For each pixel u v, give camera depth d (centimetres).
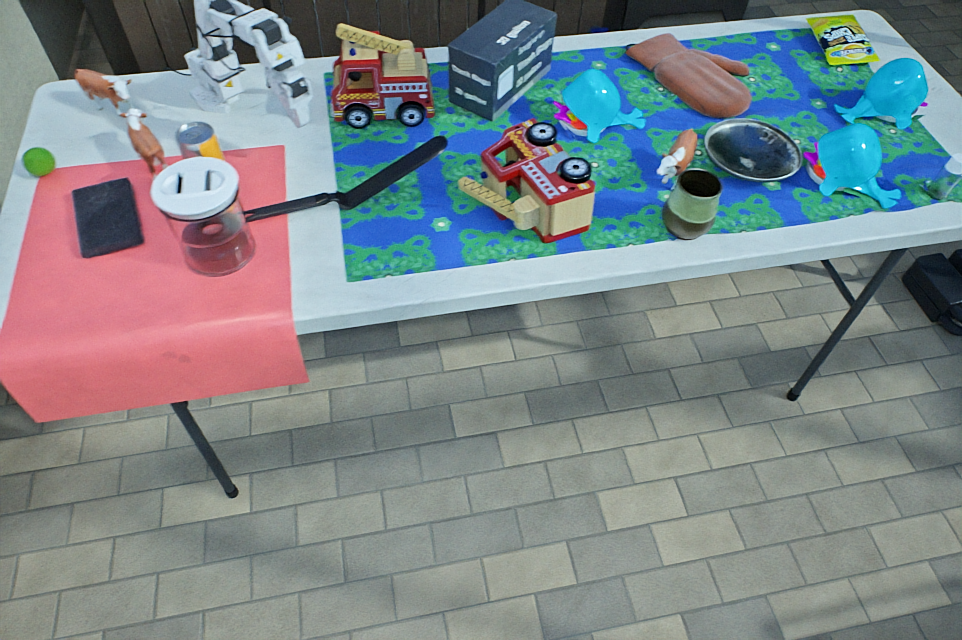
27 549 157.0
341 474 169.9
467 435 177.2
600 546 161.1
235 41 241.3
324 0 236.3
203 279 109.8
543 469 172.2
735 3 291.0
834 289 209.8
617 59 149.4
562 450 175.4
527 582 155.7
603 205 122.4
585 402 183.9
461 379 187.1
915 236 121.4
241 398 181.7
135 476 168.1
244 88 139.8
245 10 113.0
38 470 168.3
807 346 196.9
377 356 190.8
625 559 159.4
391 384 185.6
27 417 176.7
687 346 195.7
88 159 125.9
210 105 133.8
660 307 203.8
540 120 136.2
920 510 168.5
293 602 151.8
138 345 102.7
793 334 199.3
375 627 149.2
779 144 131.3
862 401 186.5
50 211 117.8
